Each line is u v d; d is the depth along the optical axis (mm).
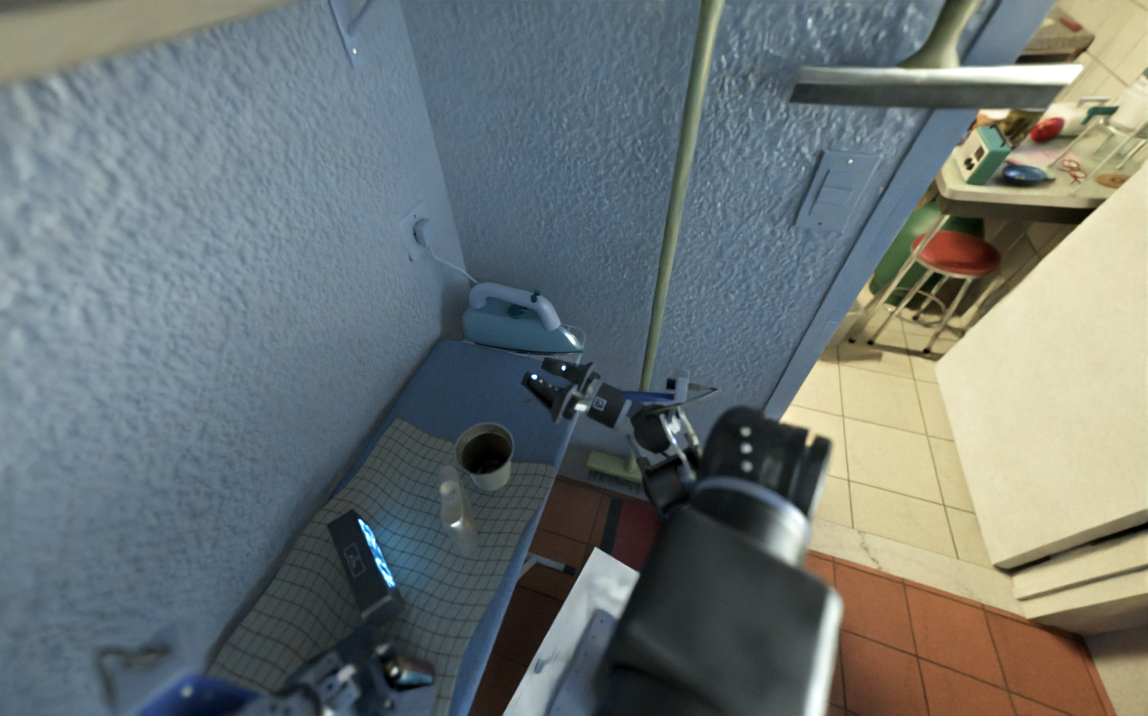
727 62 589
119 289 421
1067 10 2051
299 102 547
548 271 961
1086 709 1227
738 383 1023
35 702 447
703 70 545
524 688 885
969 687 1252
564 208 833
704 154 681
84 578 453
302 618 611
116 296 420
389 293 791
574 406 582
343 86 603
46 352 387
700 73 547
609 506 1612
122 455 454
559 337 900
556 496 1645
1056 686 1256
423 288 890
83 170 384
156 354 460
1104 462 1189
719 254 798
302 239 592
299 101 547
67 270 388
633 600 282
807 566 1454
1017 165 1513
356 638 585
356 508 710
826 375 1958
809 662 256
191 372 496
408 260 822
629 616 275
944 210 1578
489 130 767
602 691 345
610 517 1583
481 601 614
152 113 418
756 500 342
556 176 789
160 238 442
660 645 264
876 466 1672
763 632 265
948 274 1717
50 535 420
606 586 1000
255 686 565
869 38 533
